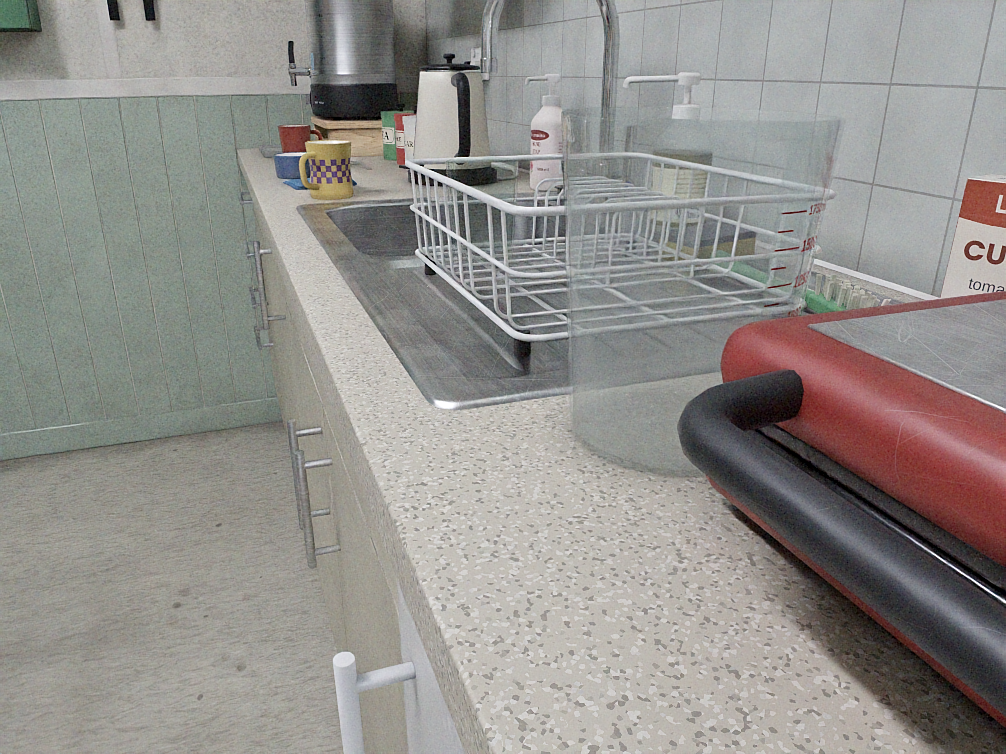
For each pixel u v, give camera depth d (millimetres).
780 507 225
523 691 263
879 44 742
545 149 1351
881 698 259
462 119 1338
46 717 1349
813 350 304
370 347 592
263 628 1585
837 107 806
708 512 372
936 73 687
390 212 1238
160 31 1998
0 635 1547
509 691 263
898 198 748
